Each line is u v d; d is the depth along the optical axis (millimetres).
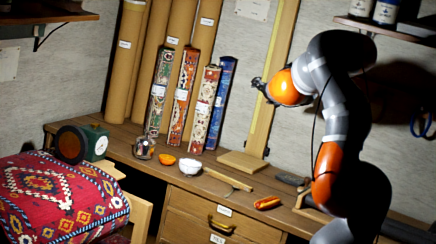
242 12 3316
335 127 2064
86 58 3441
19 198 2508
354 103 2062
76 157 2867
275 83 2515
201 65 3321
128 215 2844
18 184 2615
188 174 2941
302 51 3171
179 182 2909
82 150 2846
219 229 2839
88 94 3539
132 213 2949
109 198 2789
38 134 3299
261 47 3280
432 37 2660
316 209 2815
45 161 2883
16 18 2604
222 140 3439
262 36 3272
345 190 1965
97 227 2678
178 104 3257
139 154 3036
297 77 2349
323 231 2096
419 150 2922
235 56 3359
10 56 2991
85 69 3459
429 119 2812
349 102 2063
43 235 2438
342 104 2067
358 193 1965
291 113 3228
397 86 2950
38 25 2763
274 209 2778
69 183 2723
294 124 3225
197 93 3355
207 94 3171
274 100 2613
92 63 3493
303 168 3220
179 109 3259
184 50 3248
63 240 2515
